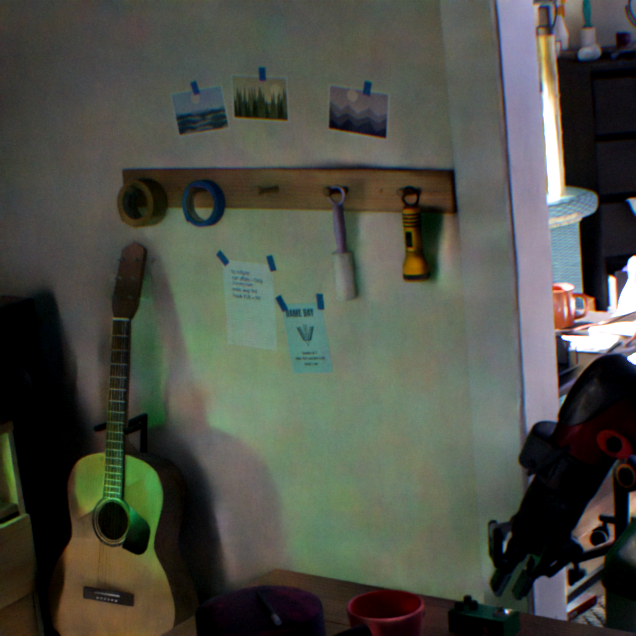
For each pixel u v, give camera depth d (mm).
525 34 3209
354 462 3751
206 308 3860
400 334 3548
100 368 4144
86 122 3883
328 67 3412
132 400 4115
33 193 4073
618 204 5730
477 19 3133
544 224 3370
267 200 3616
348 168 3469
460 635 2431
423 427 3598
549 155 4656
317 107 3466
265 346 3790
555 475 2000
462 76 3202
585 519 4881
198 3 3556
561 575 3654
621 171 5701
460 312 3433
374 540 3795
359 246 3531
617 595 2858
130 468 3929
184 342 3940
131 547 3949
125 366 3901
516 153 3243
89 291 4074
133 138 3811
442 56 3235
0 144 4084
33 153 4025
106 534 4111
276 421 3851
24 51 3923
